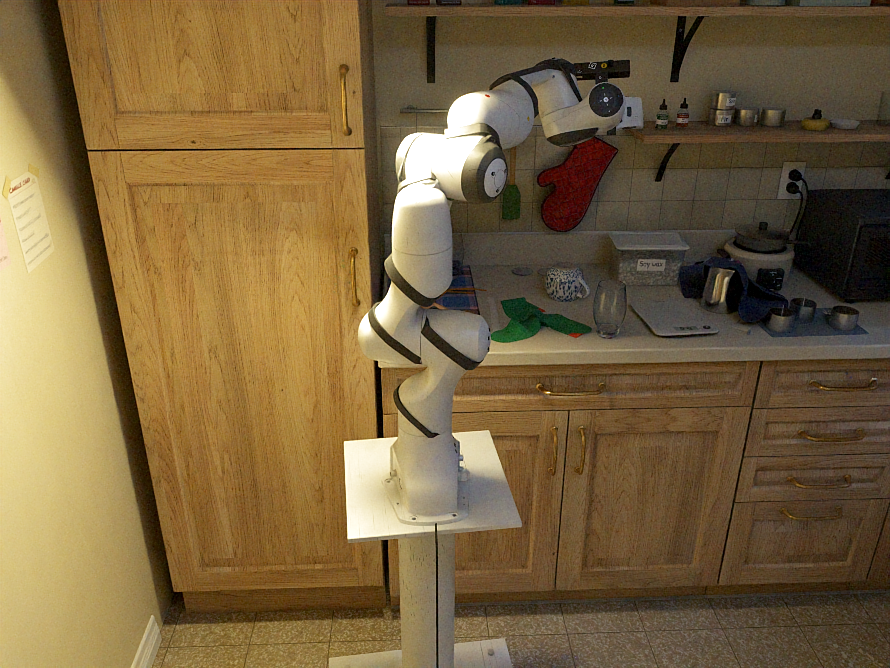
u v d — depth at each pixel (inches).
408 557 65.31
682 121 84.73
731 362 76.66
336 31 61.94
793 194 93.58
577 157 88.26
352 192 67.60
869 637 87.91
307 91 63.88
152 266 69.91
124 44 61.69
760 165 92.05
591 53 86.12
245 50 62.29
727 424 79.78
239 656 85.33
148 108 64.12
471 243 94.14
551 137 64.48
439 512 59.38
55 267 64.30
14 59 58.24
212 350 73.57
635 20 84.85
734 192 93.34
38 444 60.88
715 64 87.23
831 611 91.48
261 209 67.93
